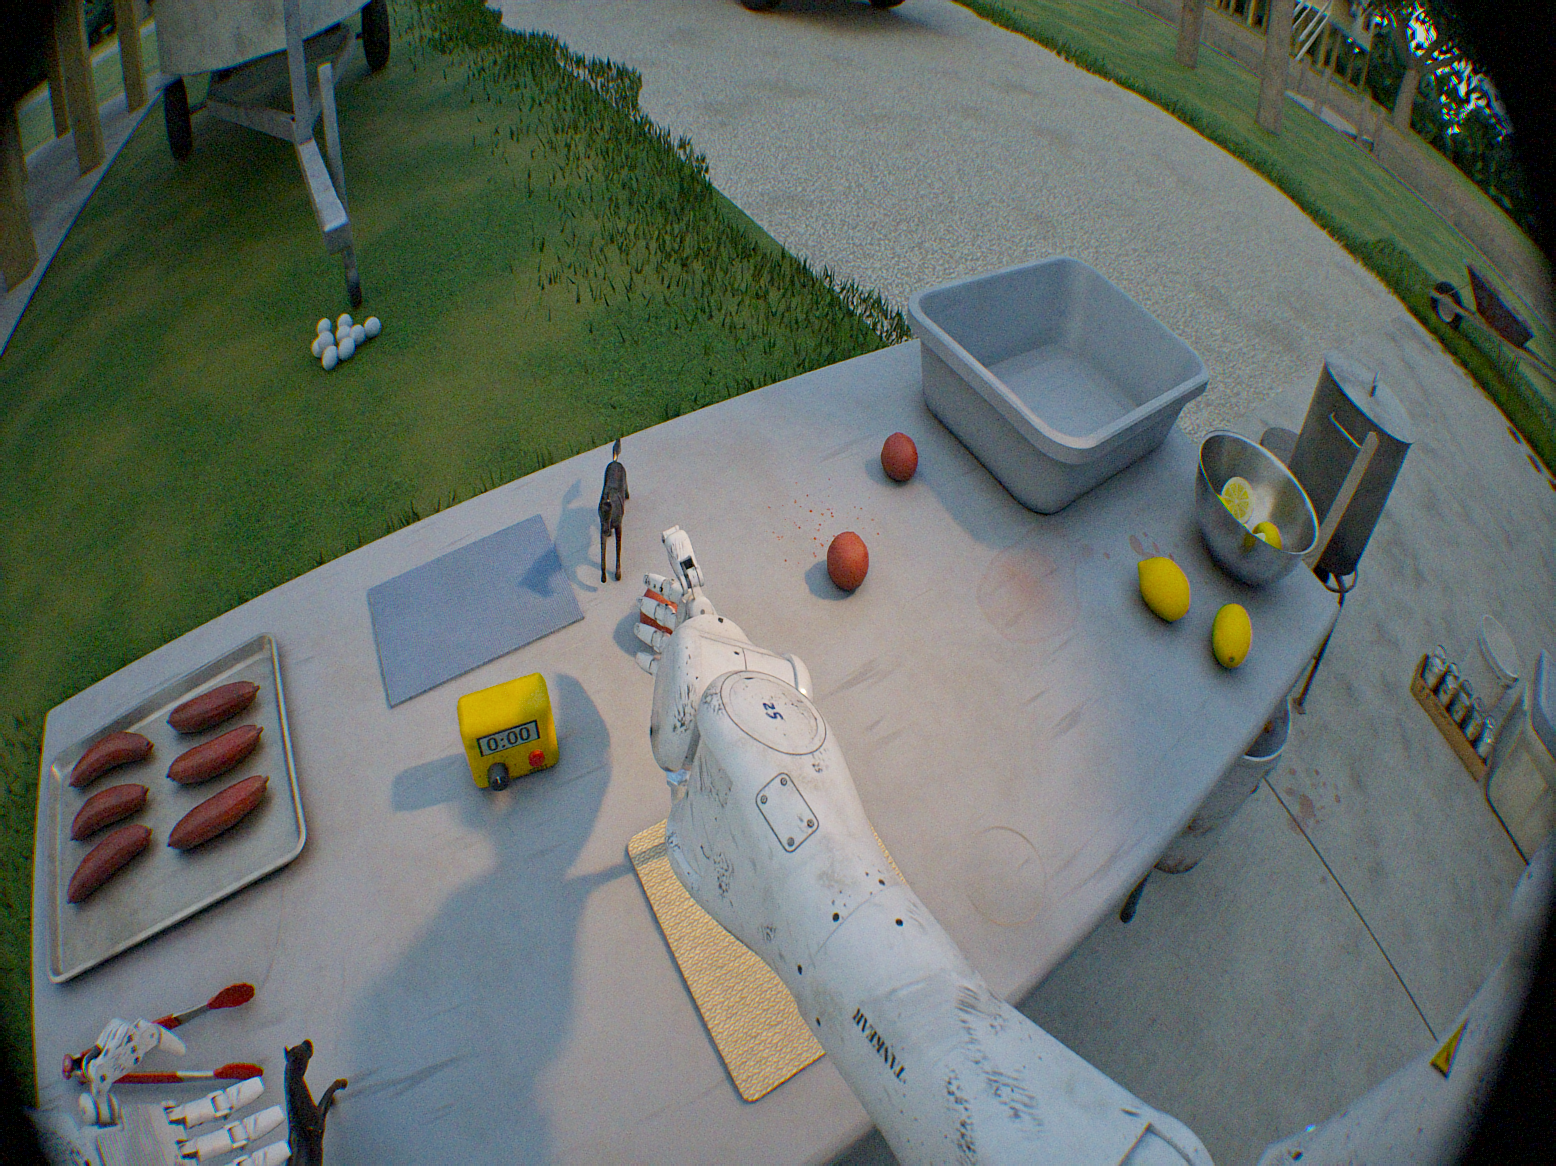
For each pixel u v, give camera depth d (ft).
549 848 2.220
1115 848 2.303
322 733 2.368
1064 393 3.895
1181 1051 4.105
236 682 2.341
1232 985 4.357
